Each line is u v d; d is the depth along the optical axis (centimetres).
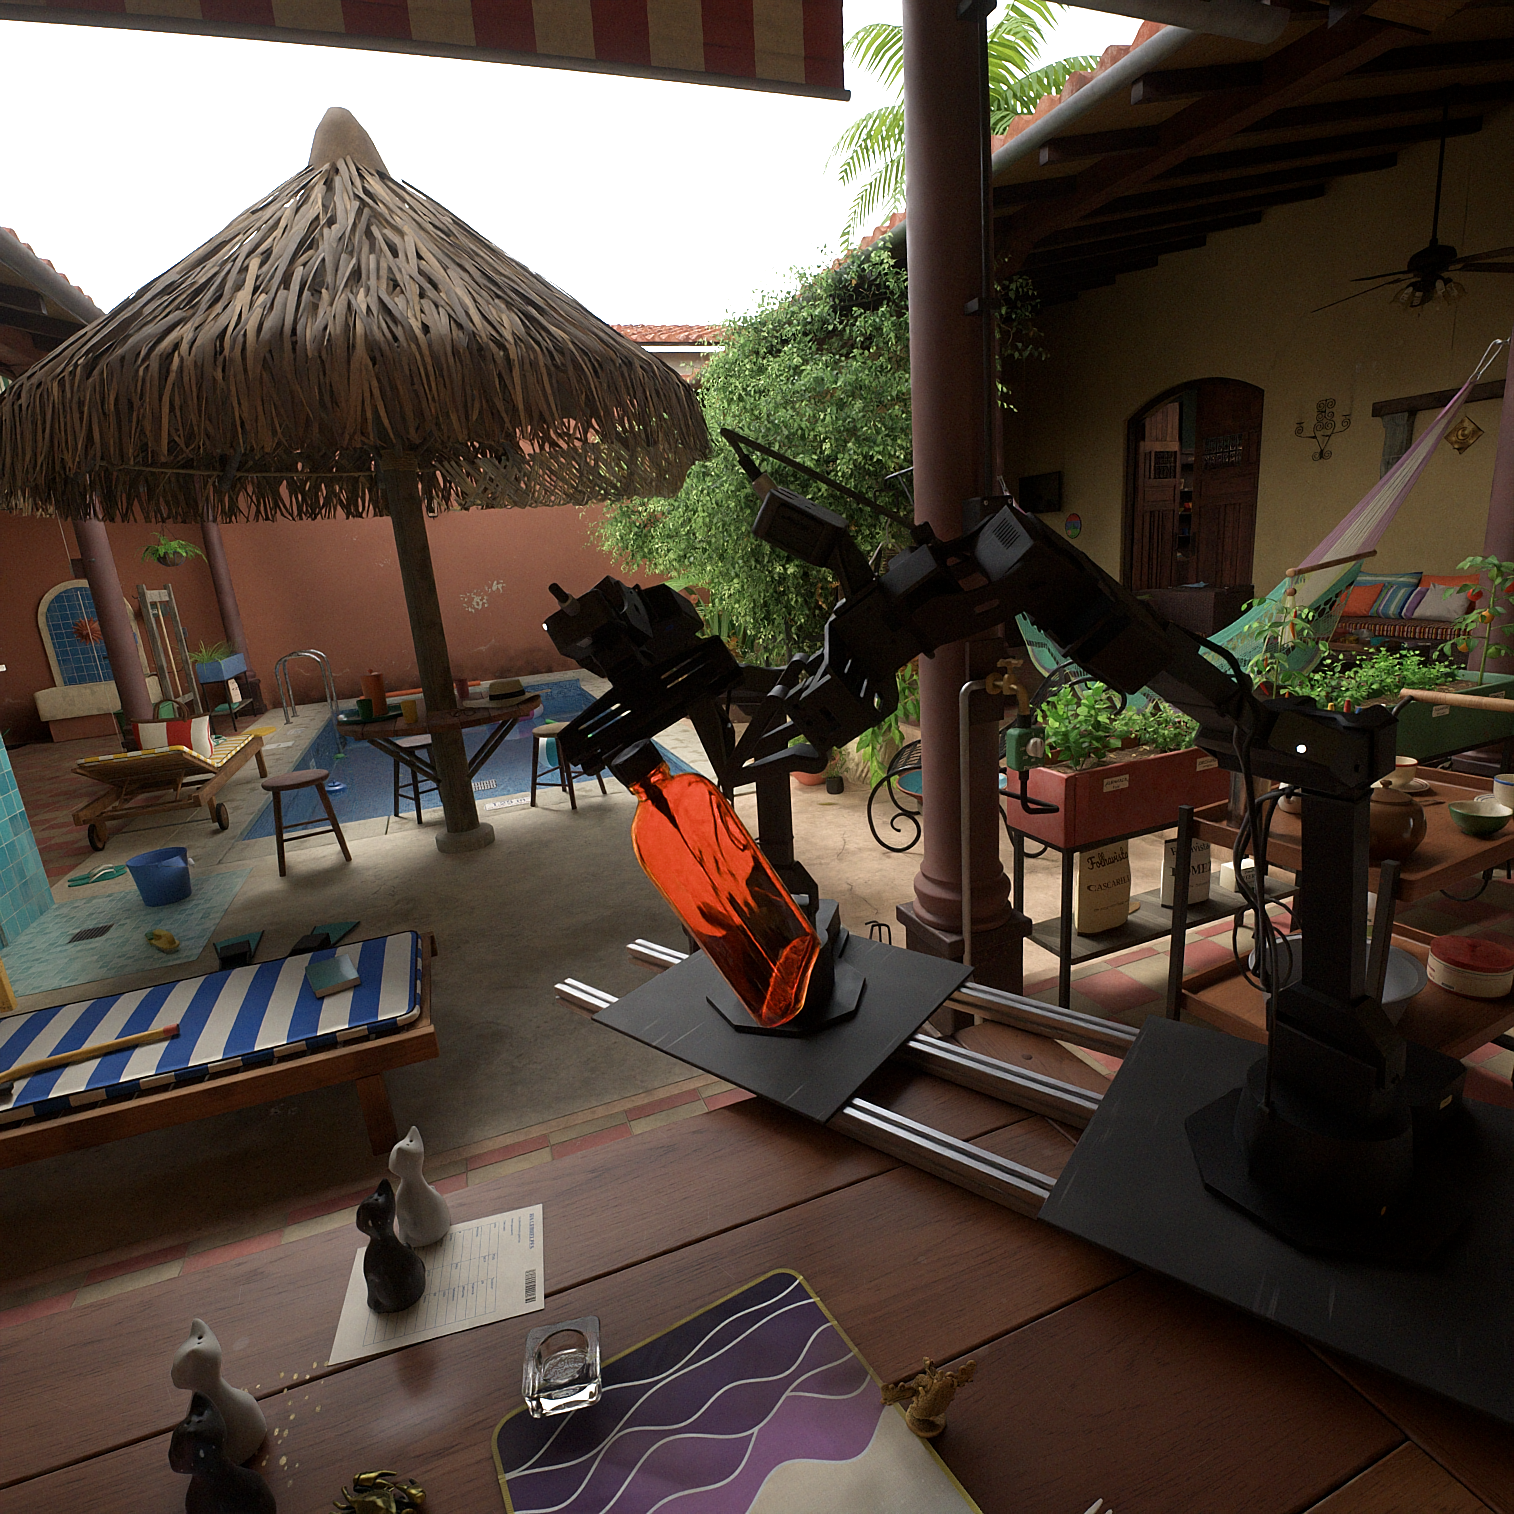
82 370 246.7
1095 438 1007.3
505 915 338.4
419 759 425.6
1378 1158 65.2
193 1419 51.8
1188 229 742.3
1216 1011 176.7
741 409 638.9
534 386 272.6
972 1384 60.7
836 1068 93.8
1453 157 619.9
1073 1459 55.0
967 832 196.1
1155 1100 83.9
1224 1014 175.0
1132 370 938.3
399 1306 70.3
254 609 974.2
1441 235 637.1
